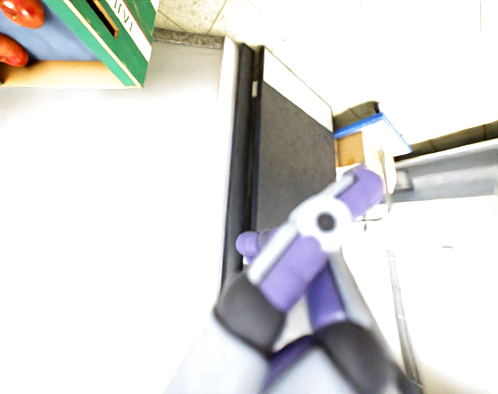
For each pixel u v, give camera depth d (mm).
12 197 690
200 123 823
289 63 1069
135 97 829
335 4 809
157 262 672
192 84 870
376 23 874
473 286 1790
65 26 496
